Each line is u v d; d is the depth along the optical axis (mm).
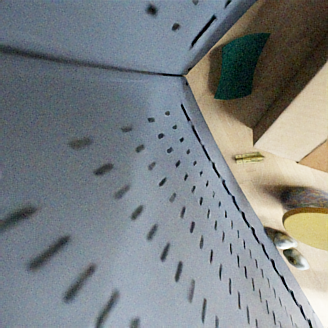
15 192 76
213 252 193
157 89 213
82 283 145
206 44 252
